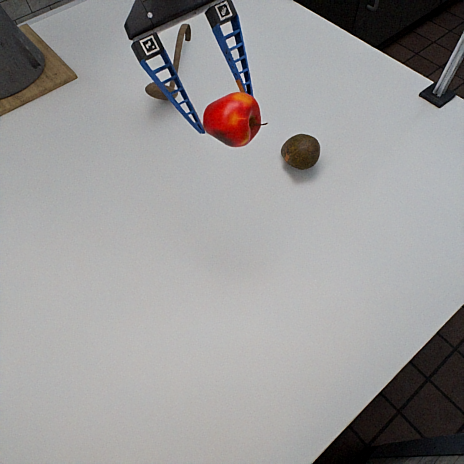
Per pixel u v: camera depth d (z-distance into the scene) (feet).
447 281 2.317
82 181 2.790
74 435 1.967
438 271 2.351
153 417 1.996
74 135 3.023
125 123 3.072
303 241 2.484
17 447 1.950
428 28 7.871
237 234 2.526
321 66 3.345
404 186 2.677
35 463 1.912
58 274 2.422
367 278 2.342
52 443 1.953
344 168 2.773
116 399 2.045
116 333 2.222
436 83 3.132
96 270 2.428
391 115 3.023
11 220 2.639
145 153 2.906
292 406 2.000
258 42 3.543
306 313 2.244
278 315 2.244
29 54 3.258
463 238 2.459
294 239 2.493
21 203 2.709
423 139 2.887
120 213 2.639
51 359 2.161
